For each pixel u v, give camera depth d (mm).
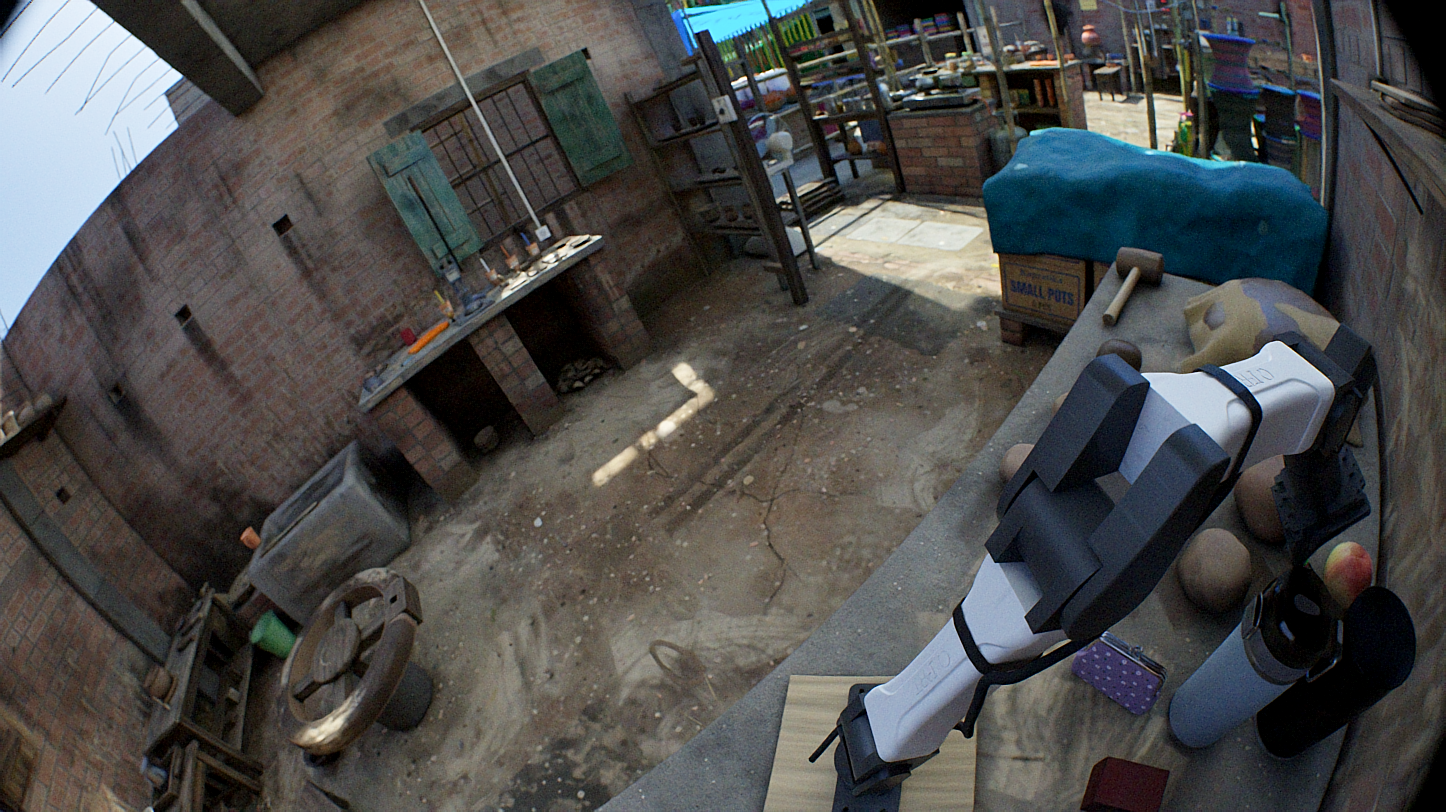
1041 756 377
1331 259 679
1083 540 198
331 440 2830
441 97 2478
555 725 1462
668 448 2405
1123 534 172
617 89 3068
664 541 1949
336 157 2266
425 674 1770
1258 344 462
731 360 2805
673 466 2286
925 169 3588
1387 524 235
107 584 1490
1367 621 149
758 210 2901
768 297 3250
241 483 2503
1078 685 412
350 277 2591
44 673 736
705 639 1540
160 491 2115
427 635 2015
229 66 1270
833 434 2037
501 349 2718
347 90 2129
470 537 2482
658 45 3075
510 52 2583
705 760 531
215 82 1286
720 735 552
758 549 1744
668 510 2077
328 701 1872
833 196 4244
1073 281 1556
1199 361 563
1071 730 381
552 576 2029
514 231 3090
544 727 1467
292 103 1959
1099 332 786
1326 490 195
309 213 2297
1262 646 187
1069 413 216
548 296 3387
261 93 1764
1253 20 2427
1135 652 332
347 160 2313
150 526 2097
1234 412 157
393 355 2878
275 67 1786
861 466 1846
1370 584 198
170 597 2082
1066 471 212
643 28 2963
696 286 3897
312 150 2160
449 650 1895
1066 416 218
